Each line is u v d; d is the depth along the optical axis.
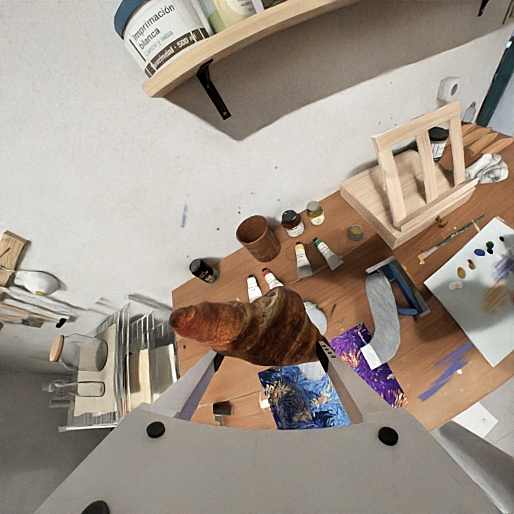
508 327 0.202
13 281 0.374
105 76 0.195
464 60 0.291
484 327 0.229
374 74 0.313
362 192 0.484
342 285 0.441
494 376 0.186
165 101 0.268
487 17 0.198
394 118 0.426
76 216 0.353
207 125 0.334
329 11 0.192
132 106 0.251
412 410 0.235
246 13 0.149
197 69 0.191
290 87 0.314
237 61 0.251
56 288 0.449
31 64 0.133
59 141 0.230
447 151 0.454
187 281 0.697
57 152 0.241
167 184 0.403
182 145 0.348
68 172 0.278
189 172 0.402
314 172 0.517
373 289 0.373
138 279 0.603
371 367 0.309
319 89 0.329
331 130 0.421
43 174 0.253
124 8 0.098
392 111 0.405
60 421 0.910
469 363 0.221
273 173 0.481
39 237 0.336
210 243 0.601
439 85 0.351
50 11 0.104
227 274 0.625
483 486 0.183
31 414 0.768
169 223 0.488
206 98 0.291
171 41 0.135
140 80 0.224
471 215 0.337
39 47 0.125
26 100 0.160
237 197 0.504
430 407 0.221
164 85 0.158
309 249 0.536
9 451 0.539
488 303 0.242
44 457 0.672
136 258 0.532
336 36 0.239
